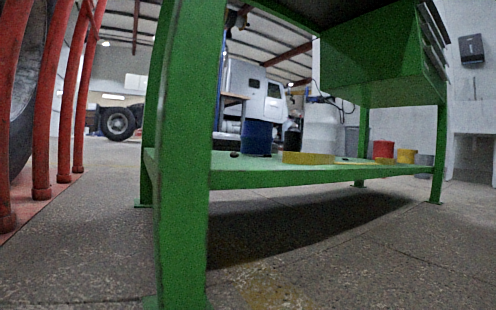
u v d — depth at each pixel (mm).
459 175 1795
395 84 689
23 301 157
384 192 1086
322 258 384
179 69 173
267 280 310
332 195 979
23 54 575
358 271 328
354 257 381
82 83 887
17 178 621
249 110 7514
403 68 596
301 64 11891
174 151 177
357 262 360
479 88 1575
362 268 336
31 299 165
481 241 369
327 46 907
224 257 377
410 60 570
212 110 192
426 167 776
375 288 271
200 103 185
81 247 318
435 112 2080
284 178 320
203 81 185
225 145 1279
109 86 10331
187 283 190
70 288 210
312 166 410
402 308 214
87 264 275
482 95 1551
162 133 171
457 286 230
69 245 312
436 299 215
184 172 183
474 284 222
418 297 230
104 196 644
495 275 226
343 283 295
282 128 8378
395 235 480
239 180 280
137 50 10876
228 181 272
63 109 675
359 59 758
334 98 3590
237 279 308
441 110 803
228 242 443
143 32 8870
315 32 956
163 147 172
